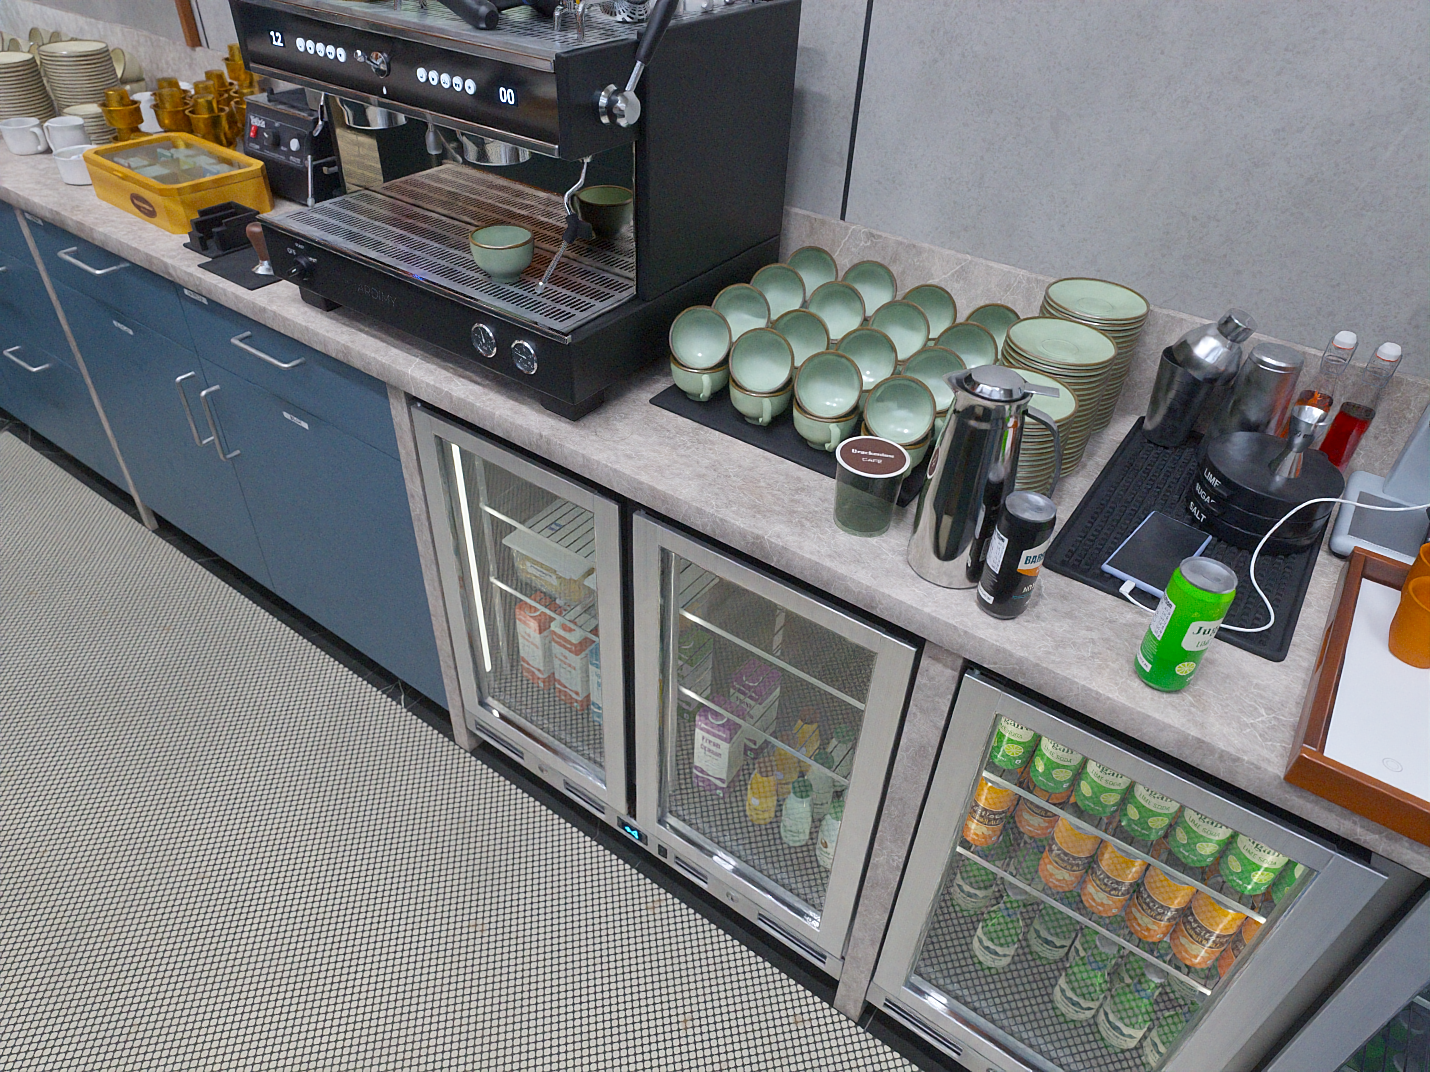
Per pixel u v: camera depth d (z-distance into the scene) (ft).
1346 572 3.622
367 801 6.462
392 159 5.205
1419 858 2.842
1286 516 3.672
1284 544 3.785
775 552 3.853
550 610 5.814
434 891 5.955
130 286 6.398
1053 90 4.305
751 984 5.562
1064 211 4.534
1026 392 3.221
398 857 6.134
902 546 3.833
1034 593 3.632
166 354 6.594
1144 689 3.254
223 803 6.407
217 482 7.192
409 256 4.707
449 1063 5.157
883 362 4.499
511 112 3.791
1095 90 4.205
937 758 4.032
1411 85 3.571
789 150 5.238
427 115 4.062
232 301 5.545
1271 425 4.098
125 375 7.238
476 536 5.773
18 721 6.893
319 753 6.765
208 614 7.842
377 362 4.935
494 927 5.782
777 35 4.465
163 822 6.274
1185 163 4.137
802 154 5.203
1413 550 3.747
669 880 6.097
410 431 5.152
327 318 5.263
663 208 4.259
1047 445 3.630
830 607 3.890
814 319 4.613
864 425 4.118
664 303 4.555
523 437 4.495
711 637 5.666
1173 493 4.182
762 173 4.824
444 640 6.172
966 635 3.467
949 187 4.808
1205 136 4.043
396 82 4.099
